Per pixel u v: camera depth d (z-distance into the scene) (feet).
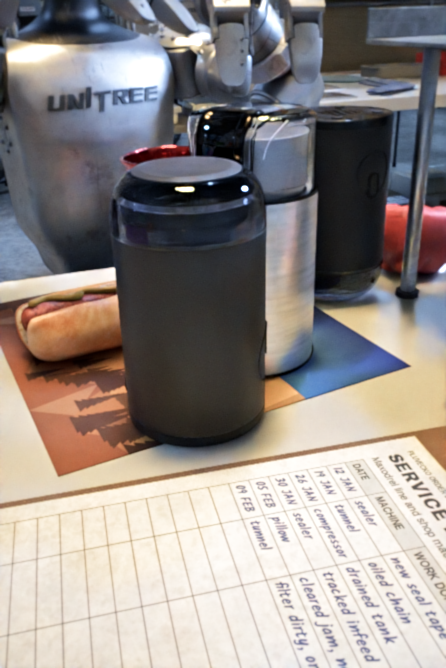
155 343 1.256
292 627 0.942
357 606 0.971
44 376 1.642
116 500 1.200
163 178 1.164
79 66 2.374
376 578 1.018
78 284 2.207
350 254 1.889
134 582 1.025
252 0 1.840
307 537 1.101
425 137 1.807
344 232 1.858
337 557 1.059
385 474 1.243
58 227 2.557
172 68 2.660
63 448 1.365
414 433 1.363
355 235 1.867
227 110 1.386
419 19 1.740
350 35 9.049
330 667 0.883
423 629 0.932
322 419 1.438
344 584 1.009
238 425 1.360
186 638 0.931
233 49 1.563
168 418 1.327
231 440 1.367
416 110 25.930
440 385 1.551
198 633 0.938
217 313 1.221
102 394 1.555
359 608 0.968
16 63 2.300
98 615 0.971
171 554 1.076
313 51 1.601
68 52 2.362
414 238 1.936
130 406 1.412
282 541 1.095
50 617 0.970
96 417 1.467
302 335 1.595
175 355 1.254
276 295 1.499
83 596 1.004
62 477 1.284
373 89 6.655
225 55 1.564
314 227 1.517
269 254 1.450
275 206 1.405
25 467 1.316
